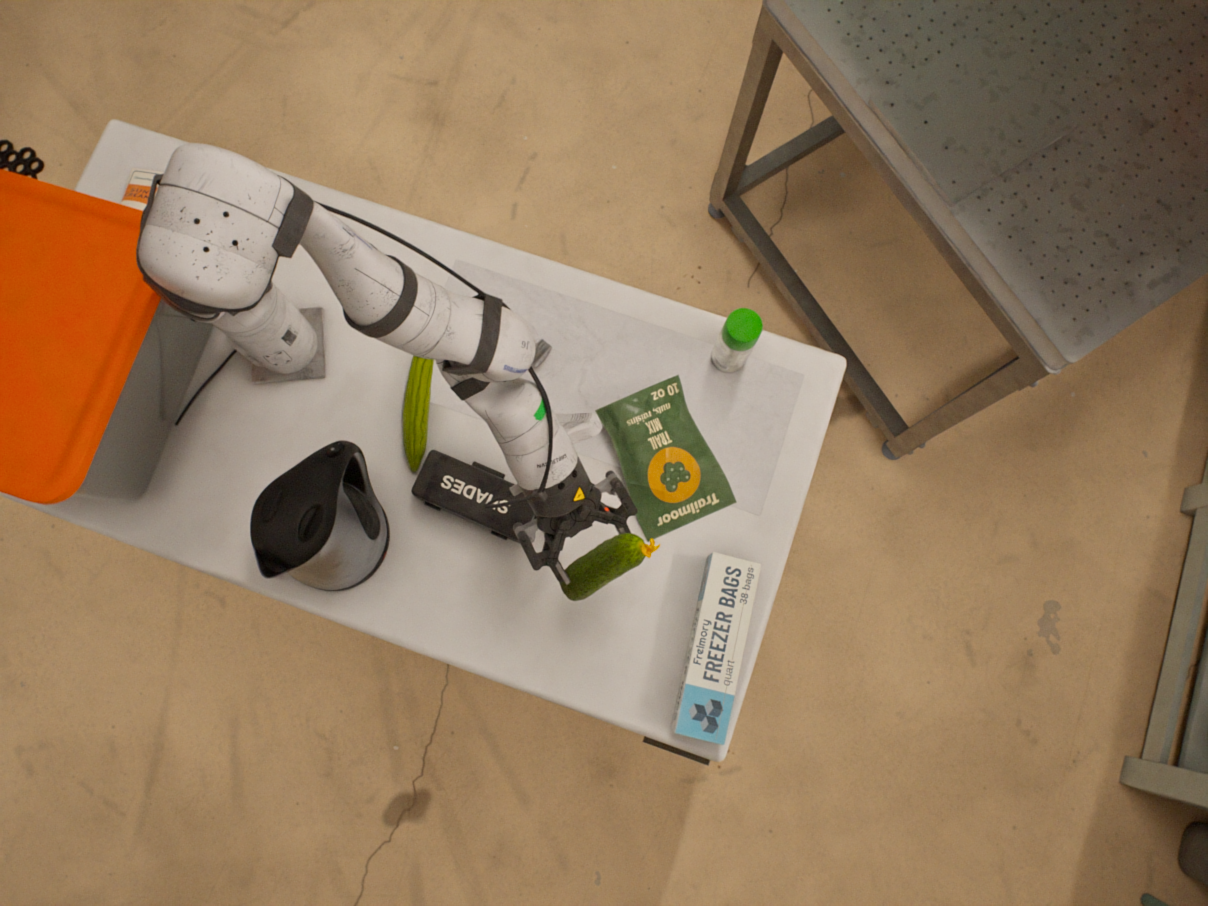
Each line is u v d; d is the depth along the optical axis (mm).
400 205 2171
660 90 2228
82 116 2228
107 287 1111
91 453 1079
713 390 1308
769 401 1304
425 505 1278
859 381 1958
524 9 2278
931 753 1909
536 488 984
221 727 1931
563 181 2181
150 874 1871
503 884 1863
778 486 1280
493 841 1881
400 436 1298
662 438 1246
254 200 626
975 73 1340
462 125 2213
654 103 2221
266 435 1300
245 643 1966
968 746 1911
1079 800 1887
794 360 1317
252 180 624
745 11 2272
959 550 1995
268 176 636
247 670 1954
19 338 1099
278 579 1259
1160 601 1969
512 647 1238
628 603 1248
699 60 2244
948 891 1853
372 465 1290
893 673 1943
